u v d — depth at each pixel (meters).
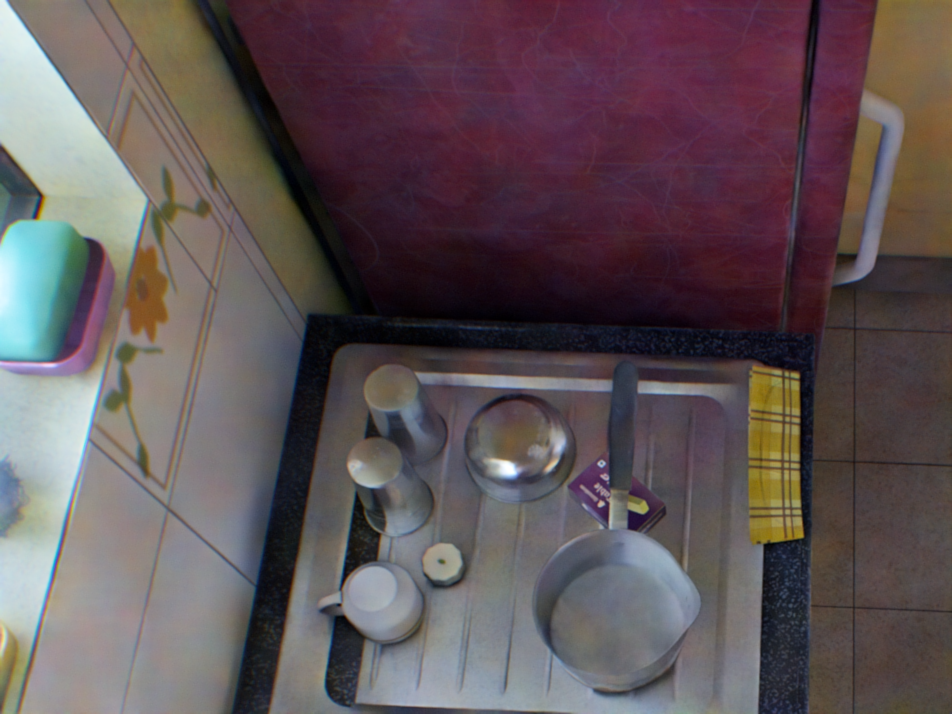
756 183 1.123
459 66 0.995
